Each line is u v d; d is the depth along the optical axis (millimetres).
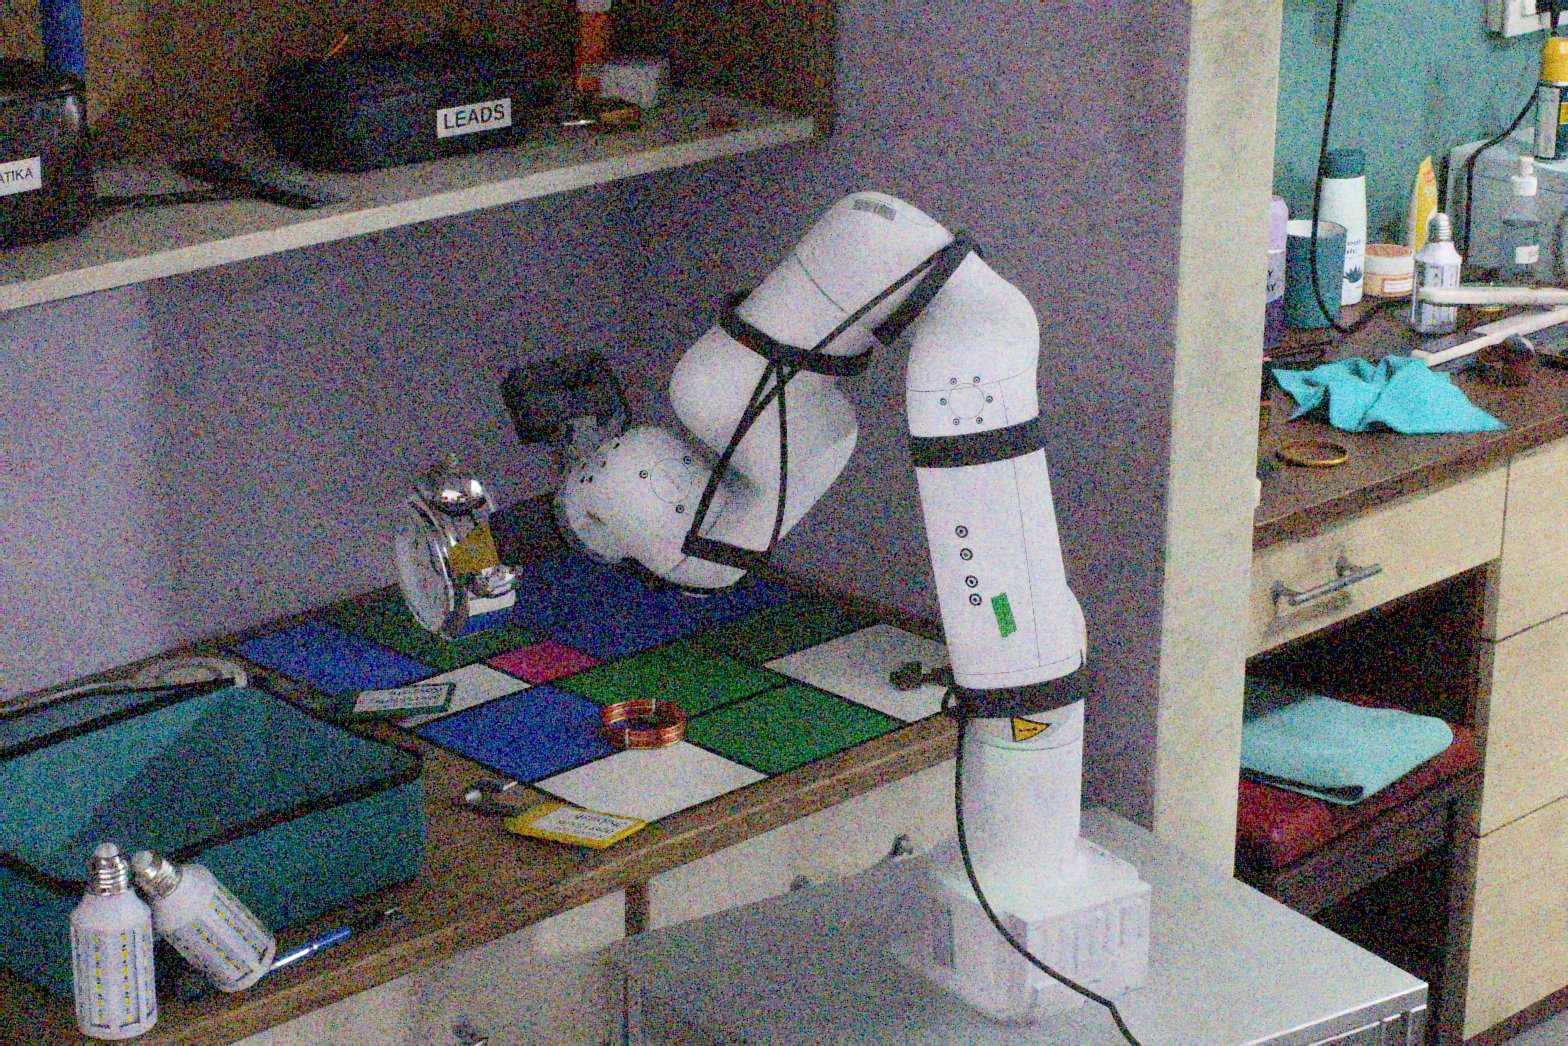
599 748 2645
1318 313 3665
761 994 2342
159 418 2787
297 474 2900
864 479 2939
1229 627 2798
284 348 2858
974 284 2212
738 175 2965
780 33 2848
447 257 2958
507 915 2393
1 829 2411
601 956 2491
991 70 2730
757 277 2977
